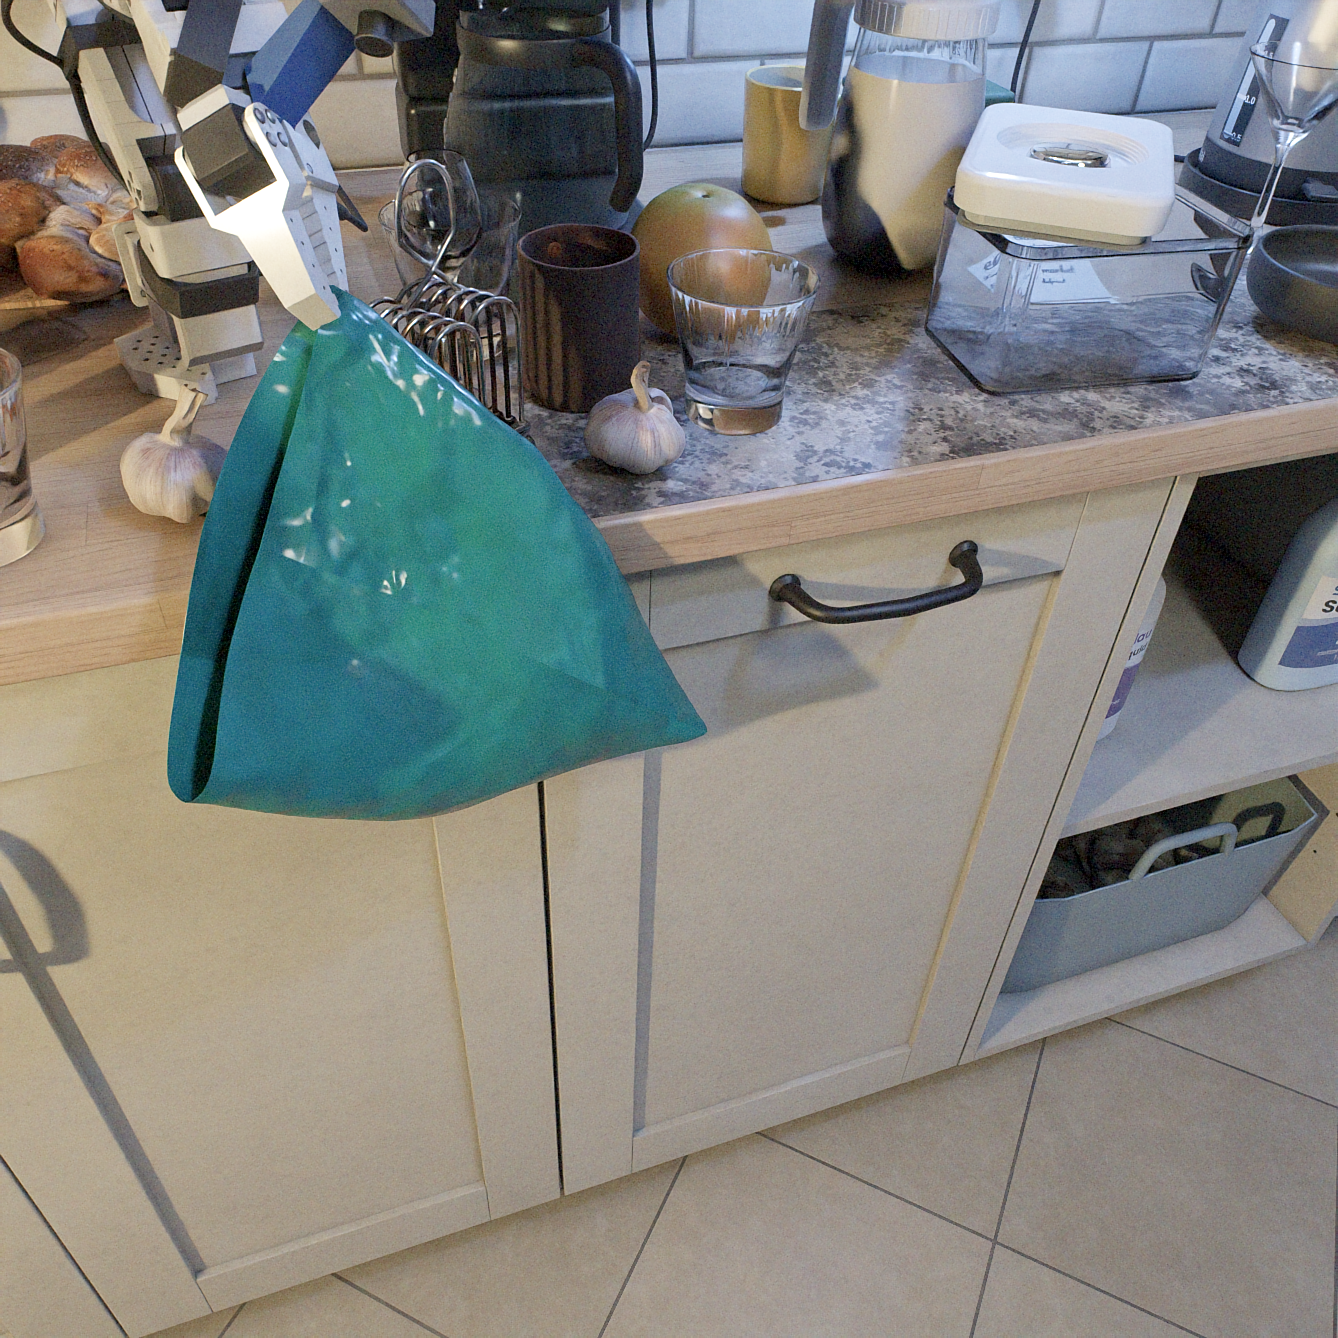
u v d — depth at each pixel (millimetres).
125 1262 939
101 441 659
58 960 715
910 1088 1346
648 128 1104
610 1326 1138
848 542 710
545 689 598
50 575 561
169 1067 816
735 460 667
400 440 546
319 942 787
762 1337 1136
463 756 592
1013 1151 1291
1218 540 1393
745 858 895
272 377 523
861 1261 1194
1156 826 1456
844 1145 1290
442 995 872
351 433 536
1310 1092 1360
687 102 1101
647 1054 1031
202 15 491
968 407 728
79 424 673
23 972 702
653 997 975
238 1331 1123
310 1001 823
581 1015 940
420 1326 1132
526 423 646
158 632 562
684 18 1053
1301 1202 1259
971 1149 1291
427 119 869
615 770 768
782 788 855
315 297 510
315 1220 1016
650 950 930
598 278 651
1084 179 666
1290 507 1283
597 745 636
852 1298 1166
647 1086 1068
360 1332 1126
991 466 683
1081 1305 1169
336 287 529
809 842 911
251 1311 1137
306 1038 849
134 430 670
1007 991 1304
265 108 493
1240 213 1021
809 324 816
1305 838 1355
